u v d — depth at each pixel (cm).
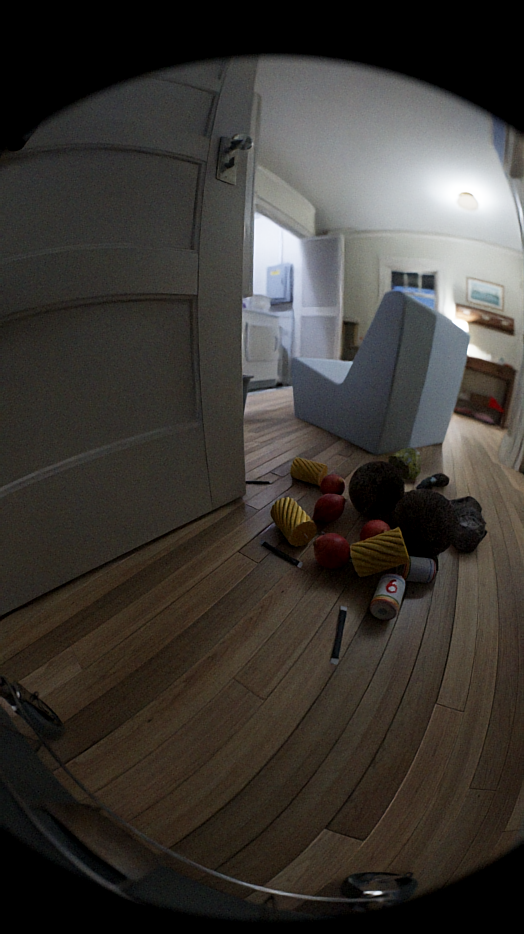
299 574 46.0
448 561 46.6
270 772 16.1
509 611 31.4
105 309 27.3
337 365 139.2
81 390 30.6
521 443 91.6
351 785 13.5
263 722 22.4
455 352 87.7
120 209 17.5
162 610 37.2
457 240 147.5
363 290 271.4
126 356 34.0
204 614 37.5
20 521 27.6
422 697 22.8
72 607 33.8
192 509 57.1
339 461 93.9
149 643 31.3
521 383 83.8
